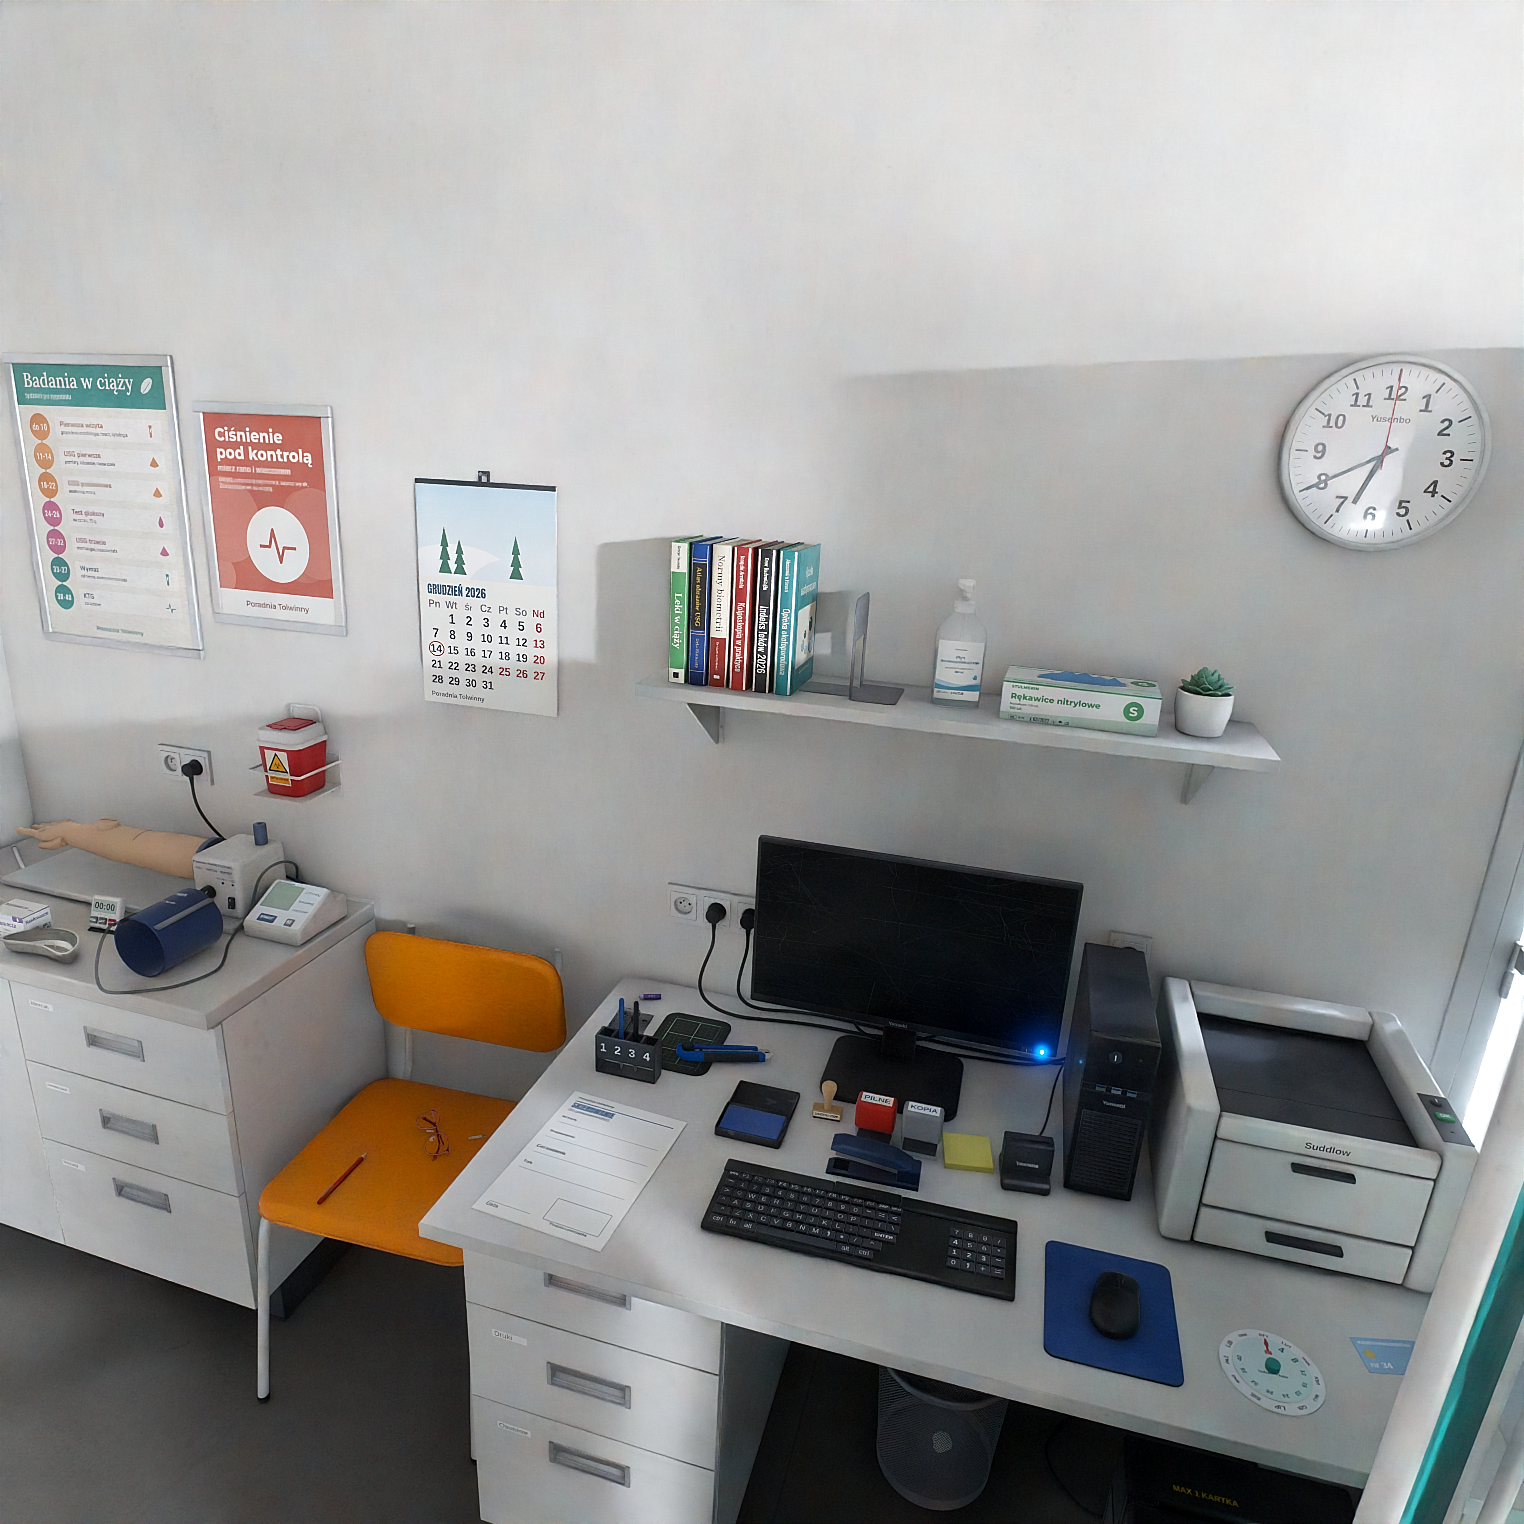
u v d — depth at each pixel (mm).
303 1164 1872
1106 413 1548
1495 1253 516
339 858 2207
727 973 2015
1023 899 1596
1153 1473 1407
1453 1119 1328
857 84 1515
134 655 2210
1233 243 1440
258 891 2062
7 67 1898
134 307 1967
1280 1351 1239
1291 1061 1542
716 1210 1414
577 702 1939
